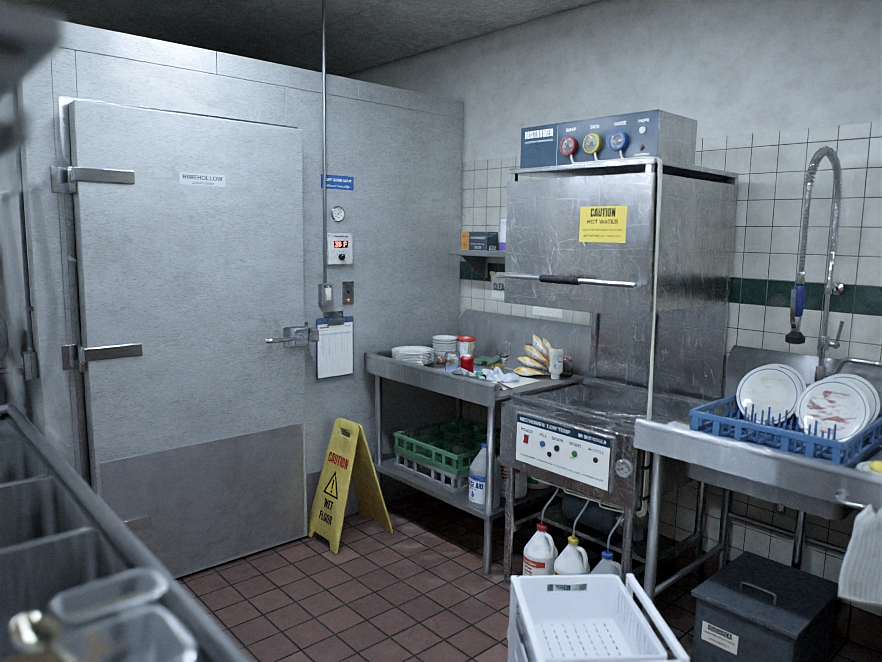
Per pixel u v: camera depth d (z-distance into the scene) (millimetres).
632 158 2312
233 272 2935
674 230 2369
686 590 2918
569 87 3318
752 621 2195
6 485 1759
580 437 2539
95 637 970
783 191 2600
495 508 3054
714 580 2414
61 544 1469
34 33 660
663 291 2366
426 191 3766
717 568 2824
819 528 2600
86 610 1078
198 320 2852
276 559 3140
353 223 3456
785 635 2116
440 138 3790
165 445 2817
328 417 3493
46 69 2443
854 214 2420
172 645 971
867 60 2344
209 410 2934
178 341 2804
